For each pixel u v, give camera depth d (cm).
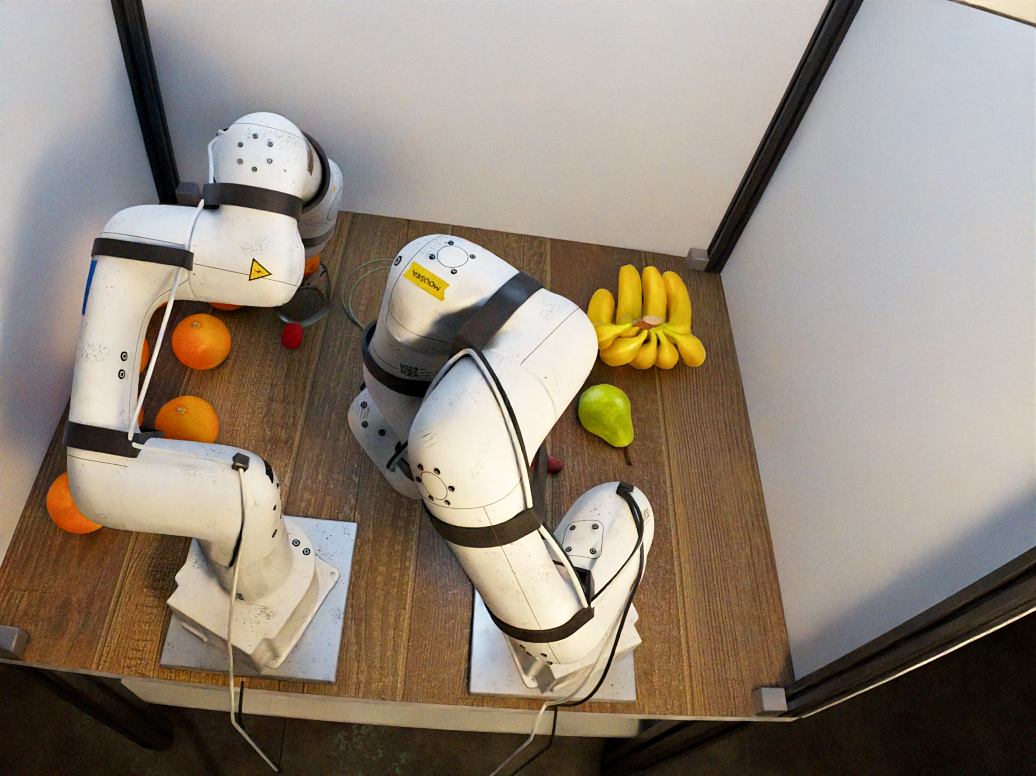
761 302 107.8
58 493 77.0
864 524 75.9
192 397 87.5
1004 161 60.0
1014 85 59.0
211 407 88.4
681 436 103.8
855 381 80.9
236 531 58.9
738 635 87.7
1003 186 60.0
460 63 97.6
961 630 55.8
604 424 96.8
